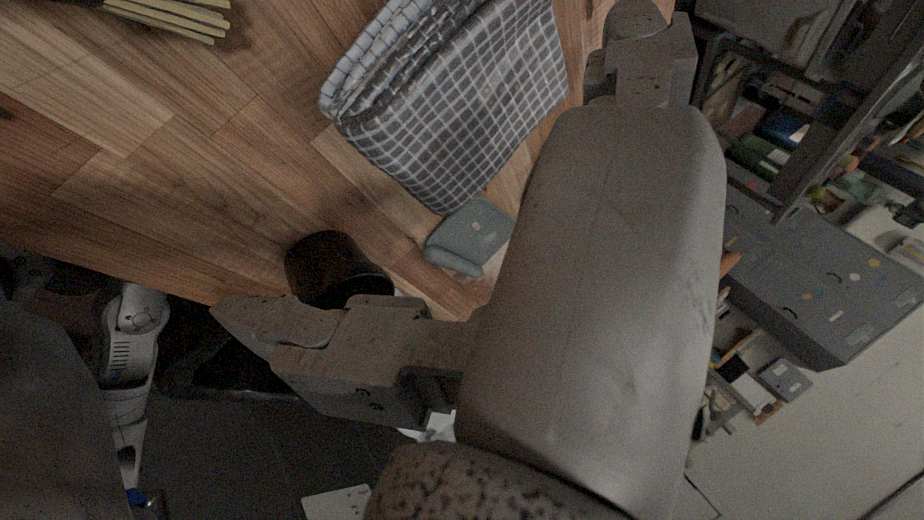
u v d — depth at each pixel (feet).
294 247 1.212
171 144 0.838
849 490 9.419
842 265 9.864
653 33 0.365
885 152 11.719
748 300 10.778
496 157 1.123
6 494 0.735
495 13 0.772
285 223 1.146
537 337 0.208
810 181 6.094
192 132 0.844
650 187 0.218
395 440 8.301
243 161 0.950
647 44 0.350
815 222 10.411
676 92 0.337
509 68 0.951
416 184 1.027
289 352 0.321
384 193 1.283
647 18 0.392
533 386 0.200
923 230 10.739
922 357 9.823
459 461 0.180
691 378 0.194
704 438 5.721
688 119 0.245
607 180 0.230
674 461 0.191
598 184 0.231
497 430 0.199
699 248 0.203
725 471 10.340
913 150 11.489
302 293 1.100
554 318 0.206
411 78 0.806
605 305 0.197
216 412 4.759
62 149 0.741
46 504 0.774
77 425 0.954
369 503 0.194
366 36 0.883
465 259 1.790
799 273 10.119
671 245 0.198
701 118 0.247
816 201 6.575
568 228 0.222
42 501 0.771
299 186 1.086
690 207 0.207
